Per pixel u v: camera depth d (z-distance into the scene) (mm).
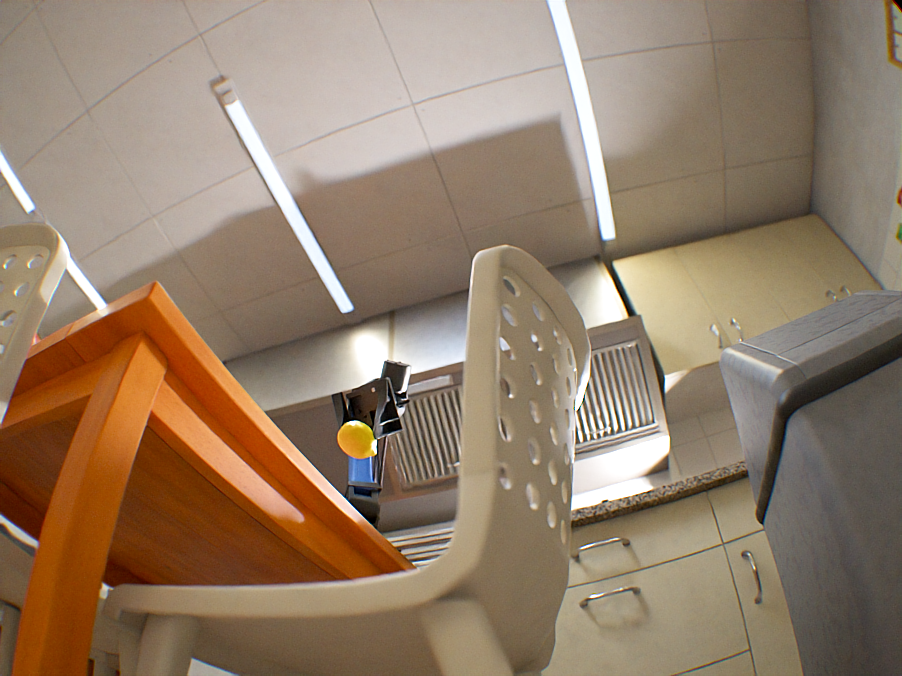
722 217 2141
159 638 354
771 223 2152
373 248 2233
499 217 2148
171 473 702
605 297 2096
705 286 1949
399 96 1748
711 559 1031
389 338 2350
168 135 1752
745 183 2001
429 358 2183
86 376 504
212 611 340
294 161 1910
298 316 2484
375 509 1097
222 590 354
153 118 1686
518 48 1620
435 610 329
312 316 2489
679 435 1893
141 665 334
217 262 2224
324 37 1555
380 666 517
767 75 1603
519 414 489
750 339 726
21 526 774
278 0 1426
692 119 1797
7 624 540
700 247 2111
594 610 1057
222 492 742
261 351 2619
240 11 1435
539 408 535
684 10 1453
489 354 460
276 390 2364
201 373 550
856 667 300
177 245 2136
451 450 1860
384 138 1870
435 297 2444
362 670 544
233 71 1605
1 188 1740
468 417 416
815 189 1952
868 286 1616
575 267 2282
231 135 1796
